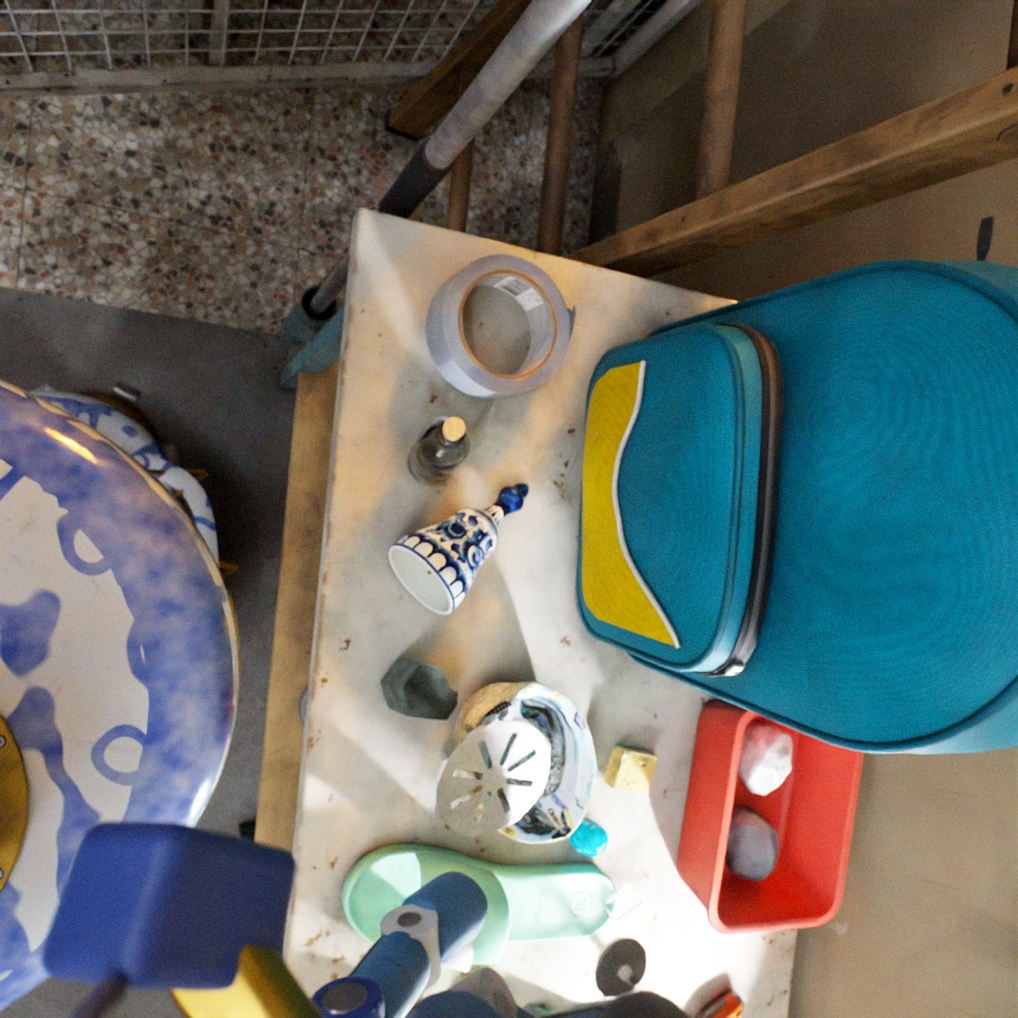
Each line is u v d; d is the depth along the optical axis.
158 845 0.092
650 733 0.738
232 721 0.382
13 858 0.327
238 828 1.320
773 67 1.051
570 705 0.659
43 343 1.167
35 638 0.329
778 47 1.045
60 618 0.333
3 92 1.012
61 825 0.337
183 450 1.254
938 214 0.795
